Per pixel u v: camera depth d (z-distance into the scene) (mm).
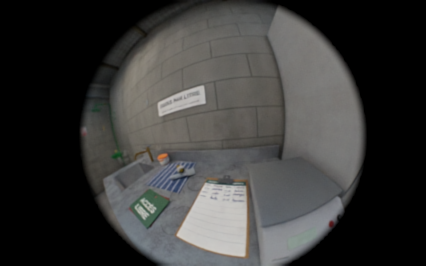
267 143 493
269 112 439
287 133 418
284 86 350
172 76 454
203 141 557
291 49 165
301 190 125
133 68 452
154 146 671
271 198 143
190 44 356
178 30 295
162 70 444
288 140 410
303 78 191
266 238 66
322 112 149
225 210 203
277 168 249
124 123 725
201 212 196
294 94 287
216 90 452
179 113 528
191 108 506
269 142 489
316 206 64
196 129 541
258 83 400
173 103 510
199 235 115
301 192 120
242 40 311
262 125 468
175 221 151
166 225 127
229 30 286
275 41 224
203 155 561
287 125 409
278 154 500
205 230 132
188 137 568
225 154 532
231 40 322
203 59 395
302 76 191
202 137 550
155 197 231
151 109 560
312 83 156
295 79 242
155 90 504
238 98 448
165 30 282
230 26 268
